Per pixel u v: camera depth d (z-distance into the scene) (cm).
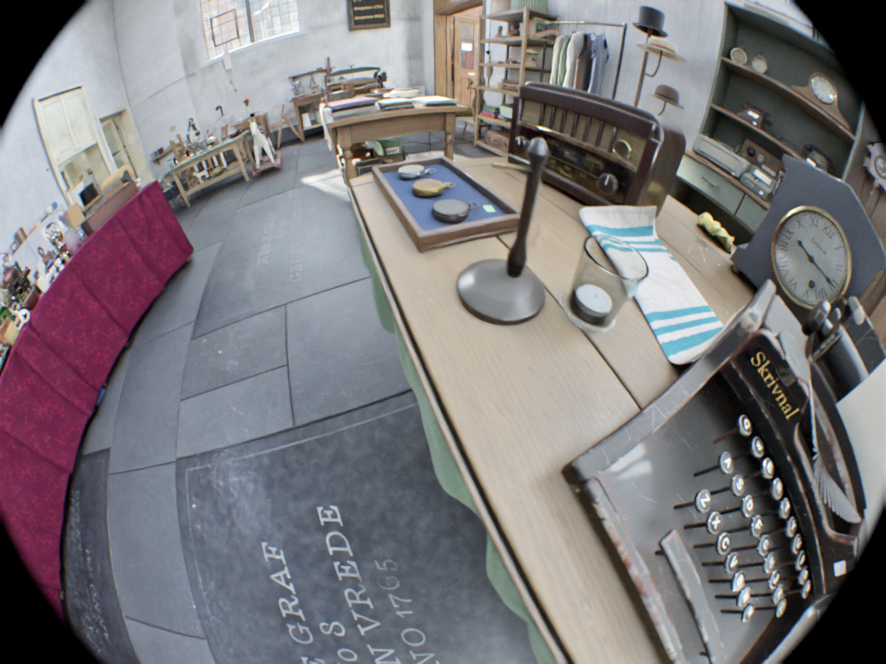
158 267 132.6
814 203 11.4
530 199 19.2
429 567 63.1
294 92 332.3
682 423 15.7
